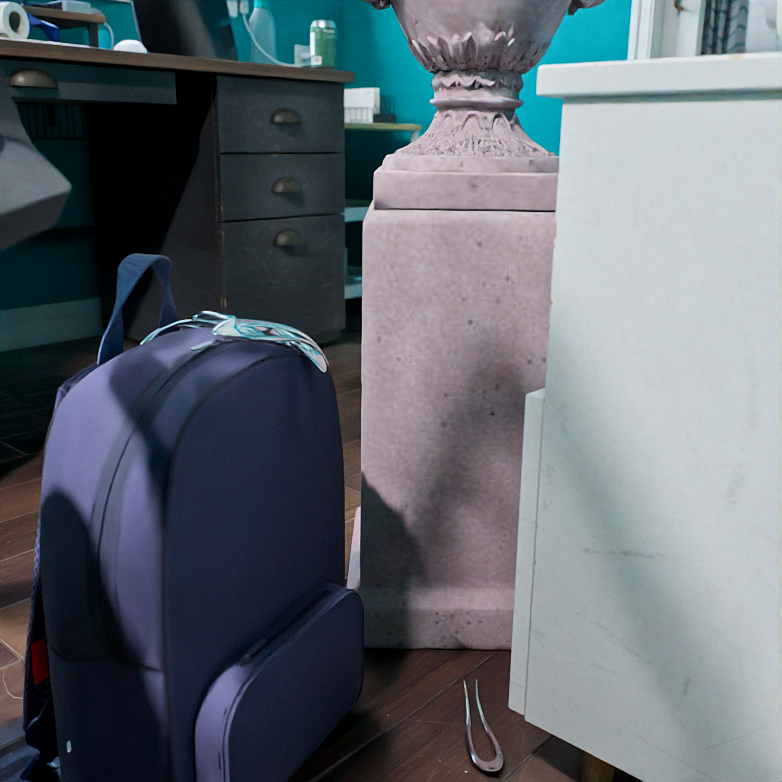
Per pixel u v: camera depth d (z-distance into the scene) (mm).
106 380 690
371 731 871
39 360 2305
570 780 807
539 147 962
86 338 2565
